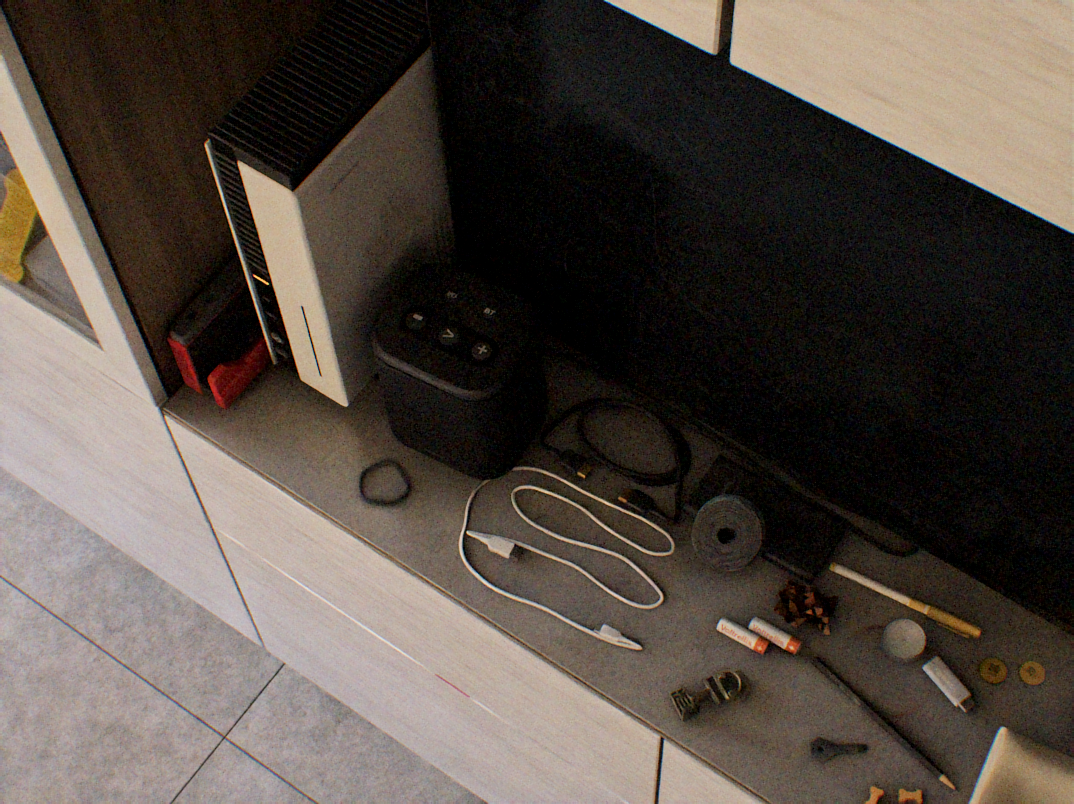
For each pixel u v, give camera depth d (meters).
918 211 1.225
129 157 1.485
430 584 1.641
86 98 1.396
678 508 1.657
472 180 1.582
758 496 1.652
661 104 1.316
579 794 1.879
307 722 2.369
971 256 1.227
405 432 1.674
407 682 1.966
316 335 1.608
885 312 1.343
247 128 1.423
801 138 1.243
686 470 1.681
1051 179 0.703
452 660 1.784
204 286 1.697
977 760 1.531
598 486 1.681
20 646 2.439
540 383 1.644
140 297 1.610
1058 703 1.555
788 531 1.632
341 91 1.439
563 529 1.659
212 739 2.361
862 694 1.566
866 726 1.551
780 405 1.550
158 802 2.319
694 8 0.759
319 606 1.948
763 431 1.606
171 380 1.734
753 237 1.375
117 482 2.087
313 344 1.630
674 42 1.249
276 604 2.065
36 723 2.381
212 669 2.412
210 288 1.687
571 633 1.606
